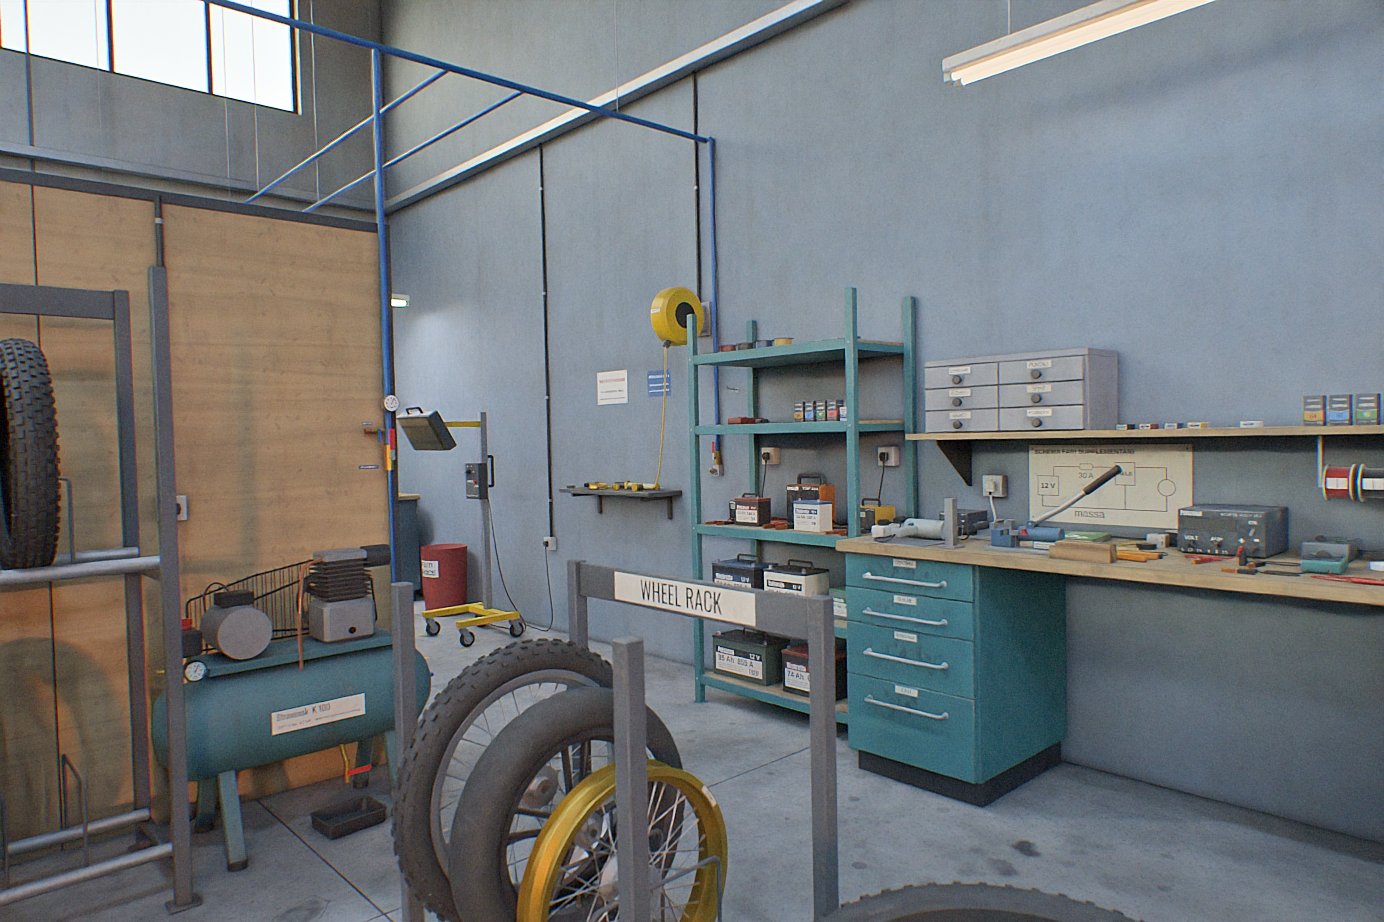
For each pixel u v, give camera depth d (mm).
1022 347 3569
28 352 2372
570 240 5809
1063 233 3430
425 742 1976
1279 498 2937
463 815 1847
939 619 3118
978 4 3651
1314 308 2846
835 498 4292
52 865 2821
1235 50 2981
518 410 6353
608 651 5472
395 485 3673
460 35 6752
